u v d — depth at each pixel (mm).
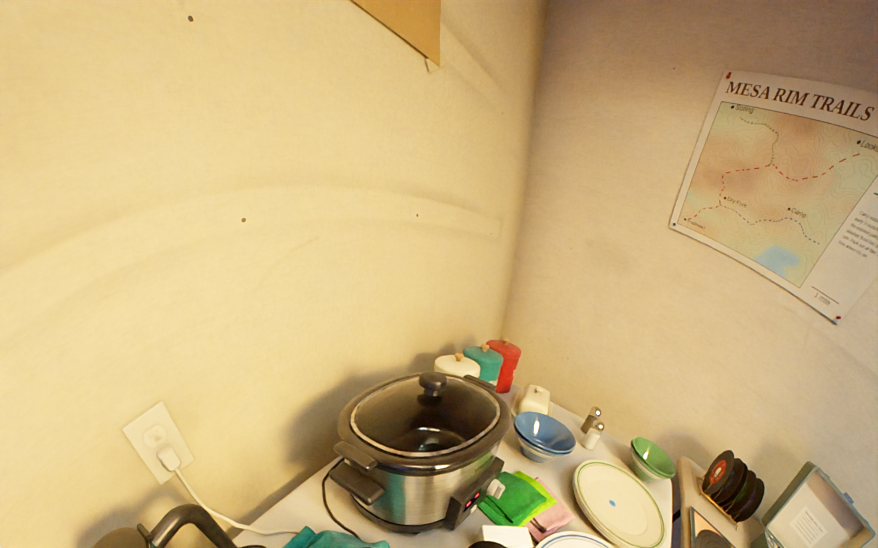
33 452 192
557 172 332
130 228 128
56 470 230
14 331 101
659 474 518
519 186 427
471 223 464
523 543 432
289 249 290
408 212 352
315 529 514
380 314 510
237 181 160
